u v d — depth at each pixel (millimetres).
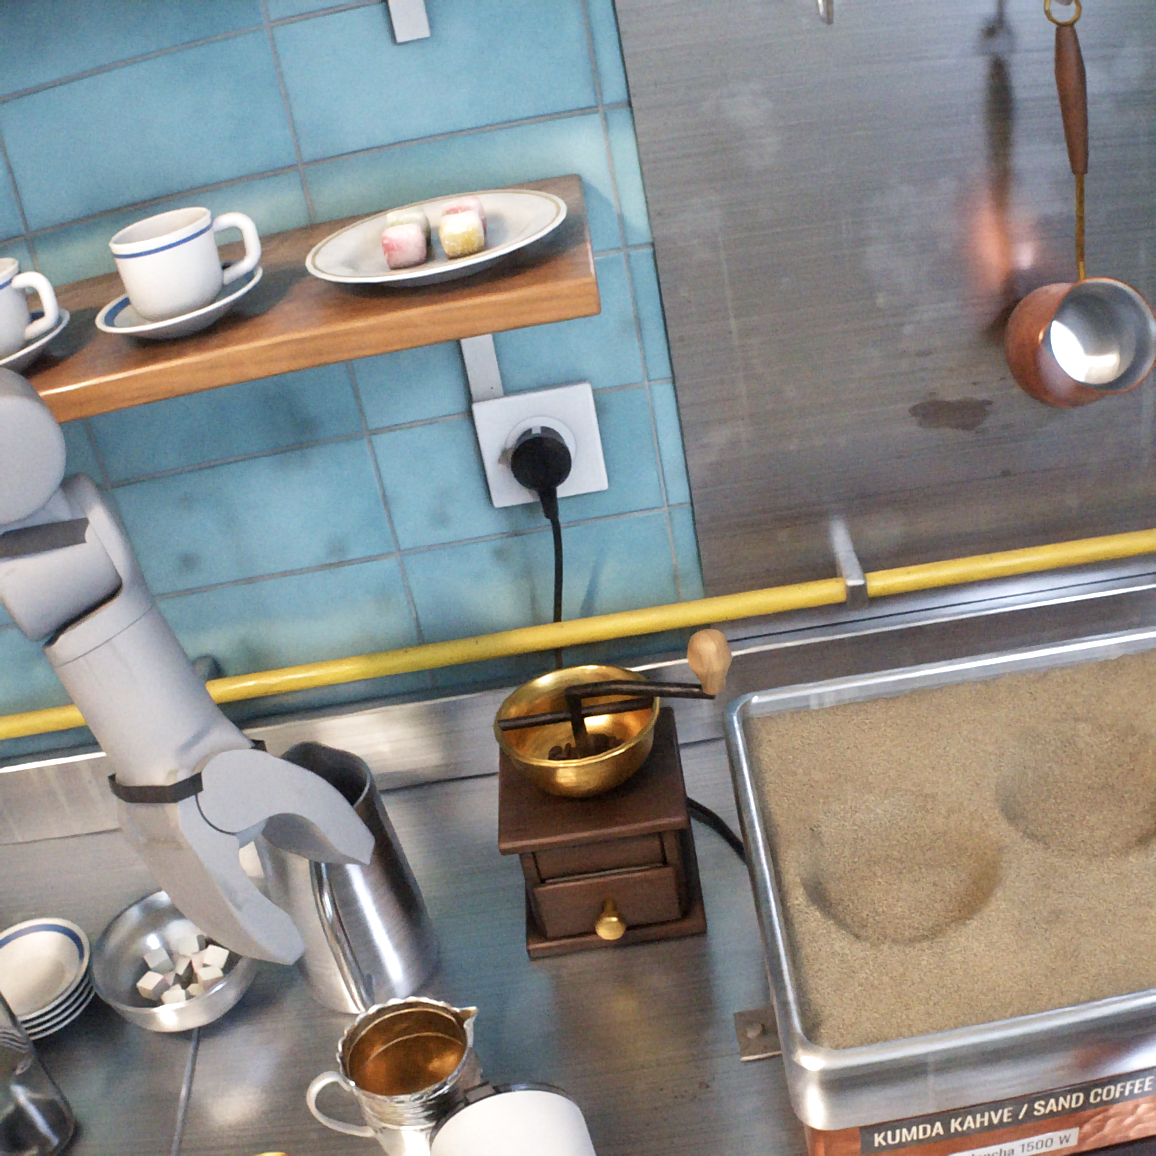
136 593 704
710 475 1027
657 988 931
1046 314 881
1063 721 866
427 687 1122
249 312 768
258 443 997
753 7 839
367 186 898
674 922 962
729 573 1073
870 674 919
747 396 993
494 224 803
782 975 719
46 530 669
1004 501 1049
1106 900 739
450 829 1100
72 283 911
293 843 796
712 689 880
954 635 1095
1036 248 937
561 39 850
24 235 896
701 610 1045
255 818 728
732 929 965
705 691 884
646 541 1059
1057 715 876
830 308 959
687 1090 856
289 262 838
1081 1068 683
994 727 872
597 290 720
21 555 669
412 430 999
